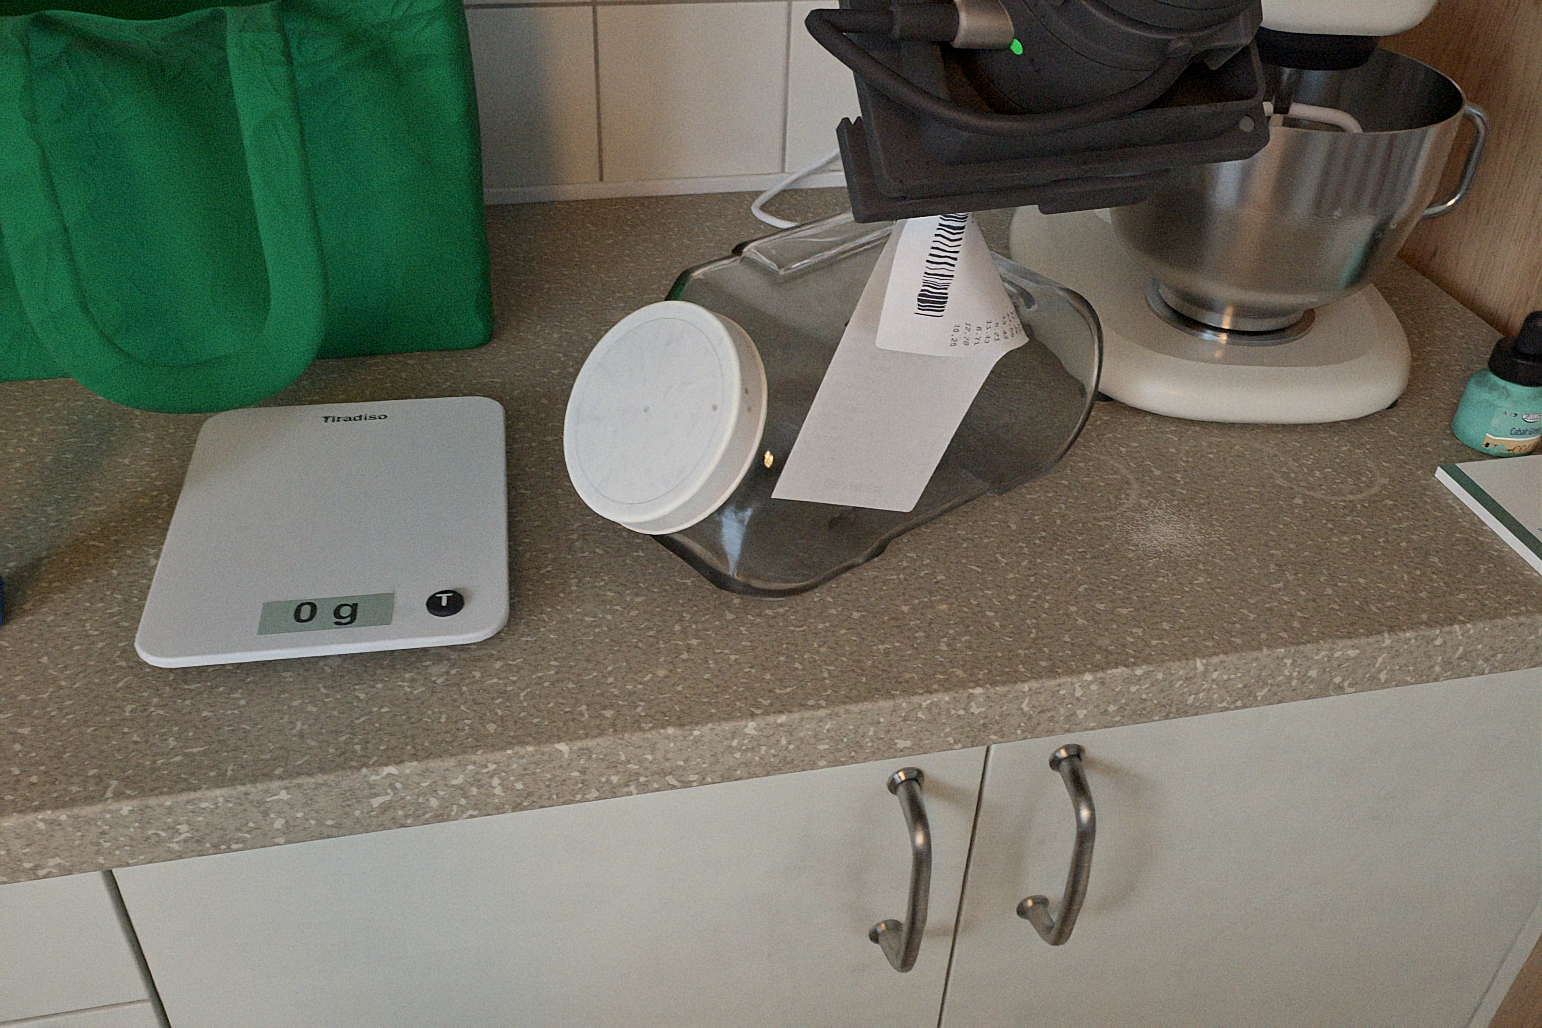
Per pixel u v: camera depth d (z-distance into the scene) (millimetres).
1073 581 720
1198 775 791
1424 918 943
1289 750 797
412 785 603
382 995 743
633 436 659
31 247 699
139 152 793
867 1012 857
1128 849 818
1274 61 778
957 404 496
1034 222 1013
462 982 752
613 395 674
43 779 582
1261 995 954
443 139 808
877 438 488
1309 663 692
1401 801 853
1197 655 676
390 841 676
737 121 1097
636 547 729
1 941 657
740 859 744
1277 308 825
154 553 709
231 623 640
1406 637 698
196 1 886
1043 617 695
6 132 677
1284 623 699
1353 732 801
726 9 1044
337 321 864
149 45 732
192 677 635
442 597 657
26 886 640
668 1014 811
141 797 576
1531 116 971
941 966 846
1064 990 893
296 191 718
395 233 845
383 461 753
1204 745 776
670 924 763
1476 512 784
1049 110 327
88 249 813
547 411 836
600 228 1054
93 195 800
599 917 746
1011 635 683
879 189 335
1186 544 751
